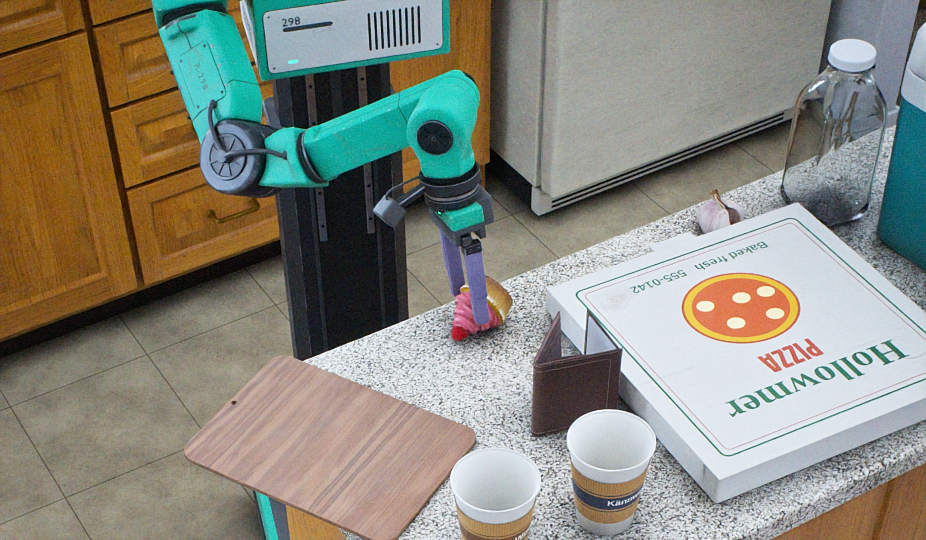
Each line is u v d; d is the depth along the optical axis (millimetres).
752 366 1738
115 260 3129
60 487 2987
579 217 3533
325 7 1902
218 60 1838
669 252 1885
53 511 2943
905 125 1831
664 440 1702
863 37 3493
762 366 1737
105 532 2901
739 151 3694
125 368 3221
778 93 3585
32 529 2912
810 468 1687
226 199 3177
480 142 3438
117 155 2989
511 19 3269
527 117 3373
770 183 2052
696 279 1848
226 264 3409
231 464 1708
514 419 1754
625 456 1624
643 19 3219
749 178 3617
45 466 3028
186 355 3243
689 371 1735
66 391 3177
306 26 1915
